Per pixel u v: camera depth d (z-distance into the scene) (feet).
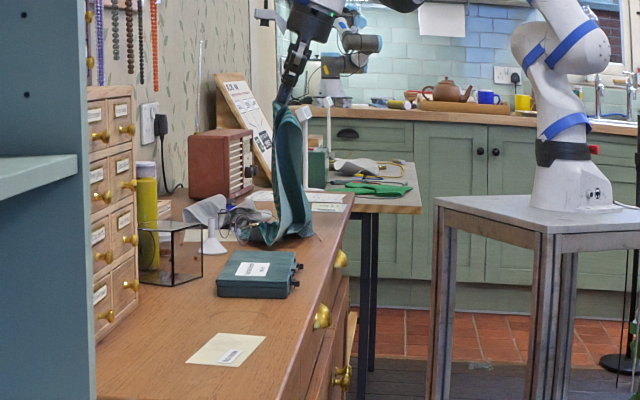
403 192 8.562
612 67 14.976
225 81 9.295
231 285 4.330
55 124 2.653
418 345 13.194
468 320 14.383
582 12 5.792
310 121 14.706
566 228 5.655
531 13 14.836
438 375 7.005
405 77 15.822
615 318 14.112
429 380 7.097
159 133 7.384
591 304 14.201
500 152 13.919
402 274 14.853
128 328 3.906
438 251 6.855
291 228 5.460
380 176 9.886
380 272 14.953
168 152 7.975
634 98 13.900
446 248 6.776
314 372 5.472
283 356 3.472
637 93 14.554
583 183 6.119
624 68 14.905
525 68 6.259
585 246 5.737
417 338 13.527
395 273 14.884
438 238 6.831
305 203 5.428
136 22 6.905
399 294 15.150
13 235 2.768
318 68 15.060
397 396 11.227
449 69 15.550
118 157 3.866
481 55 15.312
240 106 9.370
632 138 13.168
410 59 15.719
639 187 11.211
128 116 3.978
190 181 7.305
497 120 13.694
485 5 15.062
